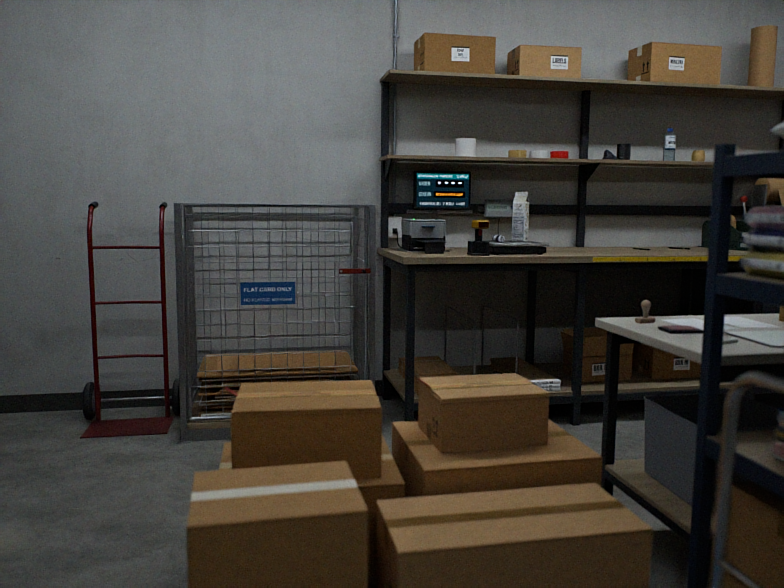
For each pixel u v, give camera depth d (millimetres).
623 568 1637
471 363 4255
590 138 4226
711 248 1734
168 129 3754
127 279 3807
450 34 3683
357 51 3896
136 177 3752
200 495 1567
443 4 3956
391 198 4035
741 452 1656
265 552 1460
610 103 4223
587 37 4144
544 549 1588
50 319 3756
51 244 3711
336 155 3944
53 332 3767
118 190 3743
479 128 4085
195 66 3741
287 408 1839
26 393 3778
